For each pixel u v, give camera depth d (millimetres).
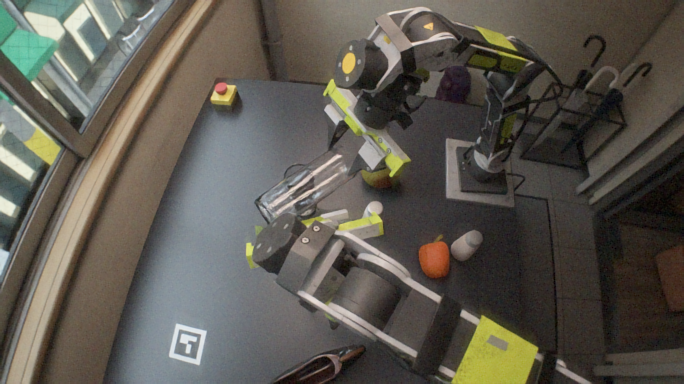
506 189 859
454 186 882
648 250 1607
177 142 1060
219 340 715
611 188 1567
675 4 1069
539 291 1529
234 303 757
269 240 321
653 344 1082
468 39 369
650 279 1521
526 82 493
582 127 1629
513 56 432
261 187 904
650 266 1559
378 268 300
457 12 1491
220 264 803
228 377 675
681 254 1386
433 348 264
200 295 765
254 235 839
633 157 1397
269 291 772
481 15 1473
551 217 1732
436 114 1021
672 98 1137
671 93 1142
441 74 1882
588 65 1548
